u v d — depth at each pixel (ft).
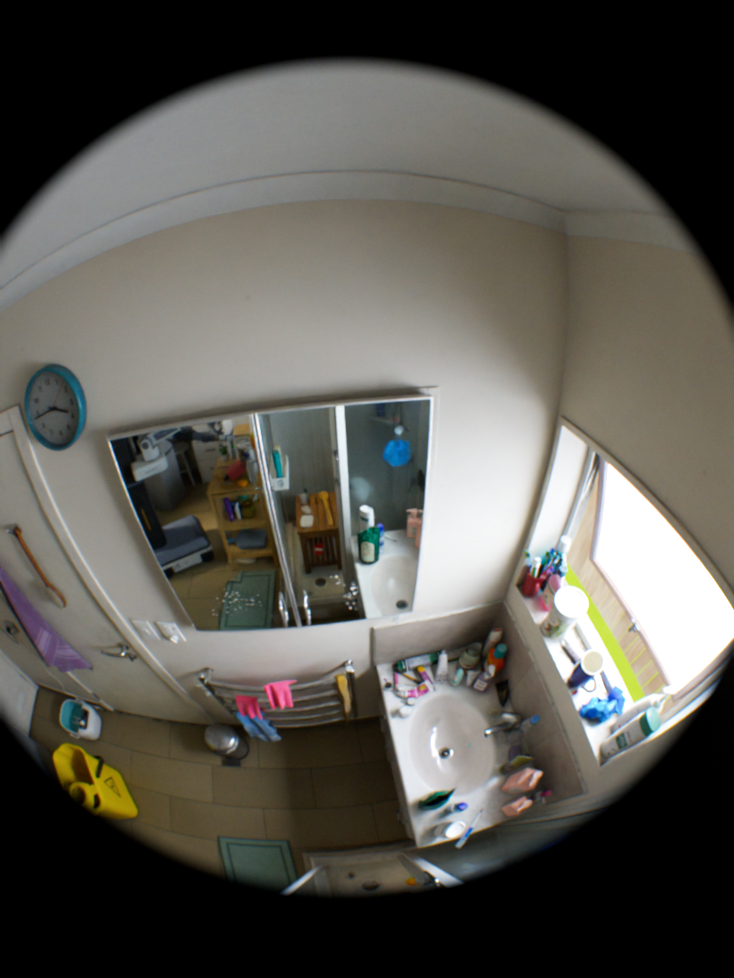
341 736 5.516
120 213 1.283
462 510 3.140
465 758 3.271
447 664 4.303
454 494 3.030
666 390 1.404
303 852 3.073
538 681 2.999
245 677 4.319
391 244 1.919
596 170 0.696
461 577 3.648
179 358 2.132
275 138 0.886
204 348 2.130
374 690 4.956
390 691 4.035
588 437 2.311
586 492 3.088
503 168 1.123
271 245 1.835
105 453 2.381
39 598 3.203
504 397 2.601
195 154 0.858
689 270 0.844
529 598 3.502
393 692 4.018
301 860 2.887
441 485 2.960
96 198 0.878
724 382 0.873
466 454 2.832
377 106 0.630
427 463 2.693
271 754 5.105
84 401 2.088
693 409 1.188
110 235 1.478
